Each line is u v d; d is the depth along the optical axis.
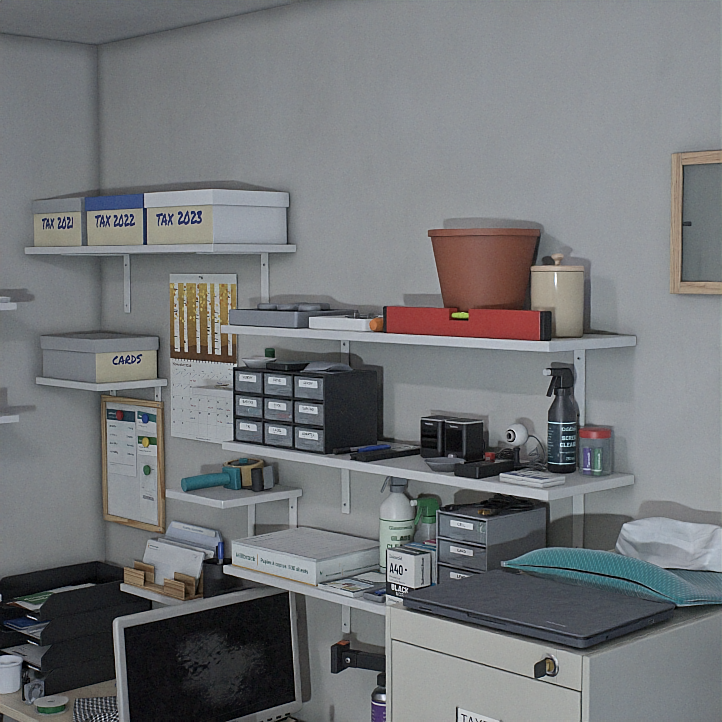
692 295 2.432
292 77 3.182
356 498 3.099
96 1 3.132
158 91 3.569
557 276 2.439
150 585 3.499
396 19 2.928
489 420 2.795
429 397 2.915
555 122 2.633
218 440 3.451
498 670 1.895
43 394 3.708
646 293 2.502
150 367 3.591
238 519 3.418
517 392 2.737
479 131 2.774
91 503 3.832
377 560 2.962
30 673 3.612
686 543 2.271
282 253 3.241
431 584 2.671
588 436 2.499
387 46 2.952
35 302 3.676
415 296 2.930
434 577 2.664
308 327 2.855
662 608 1.939
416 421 2.947
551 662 1.824
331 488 3.159
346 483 3.113
